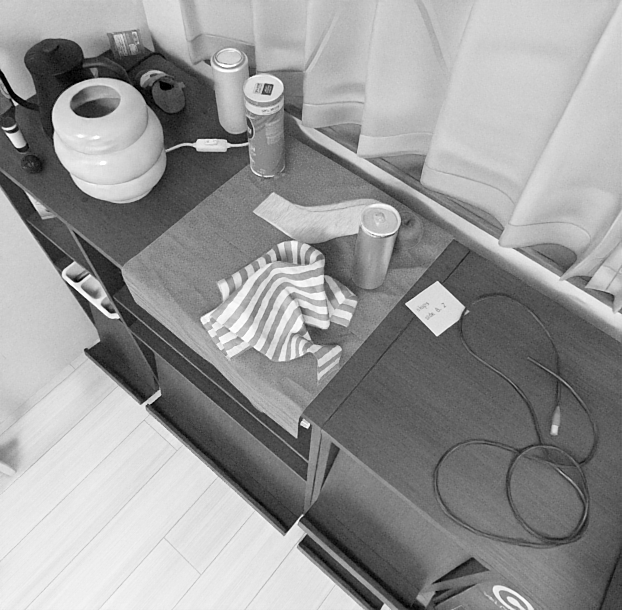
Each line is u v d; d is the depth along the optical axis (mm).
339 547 1116
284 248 902
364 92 1012
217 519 1568
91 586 1476
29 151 1061
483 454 789
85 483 1609
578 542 733
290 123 1169
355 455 784
